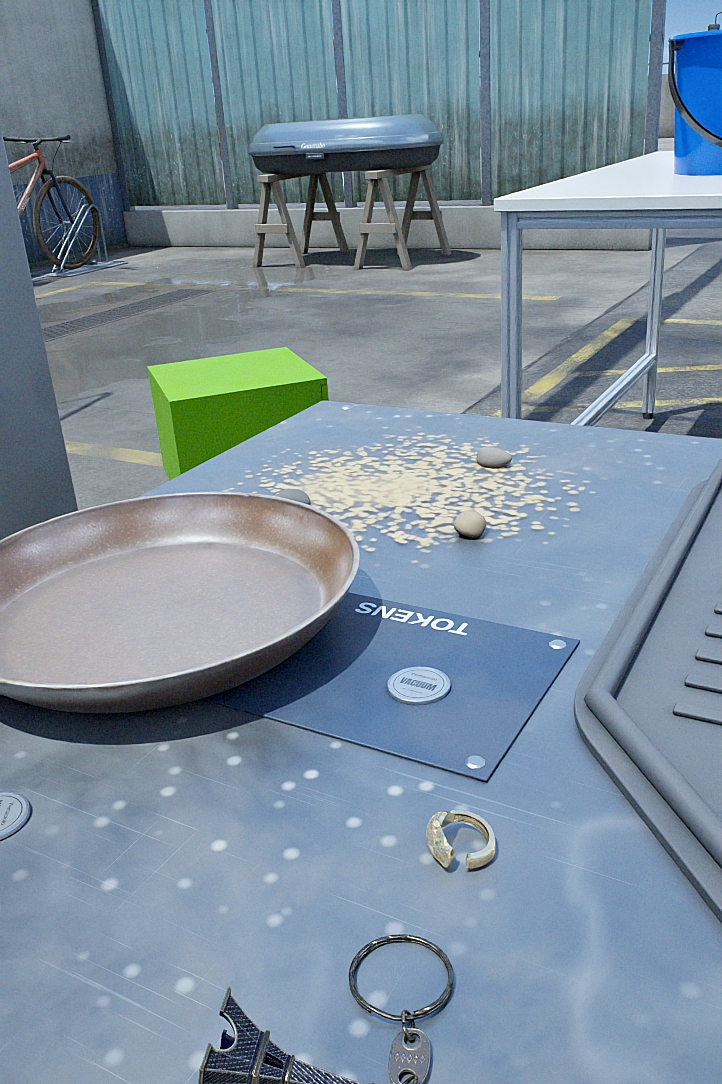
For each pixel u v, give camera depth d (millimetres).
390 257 6854
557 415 3231
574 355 3937
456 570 511
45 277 7076
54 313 5653
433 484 626
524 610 466
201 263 7215
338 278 6151
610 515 564
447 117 6690
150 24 7573
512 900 298
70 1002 274
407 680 410
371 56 6798
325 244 7545
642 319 4488
